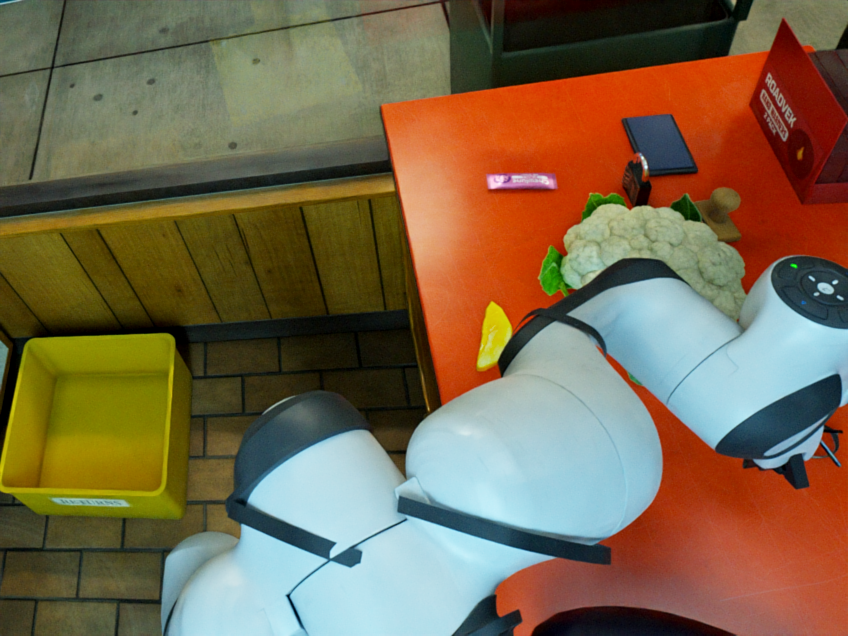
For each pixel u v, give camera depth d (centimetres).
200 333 210.6
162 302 200.1
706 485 87.0
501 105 129.2
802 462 76.7
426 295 111.1
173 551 79.0
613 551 85.4
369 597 47.1
